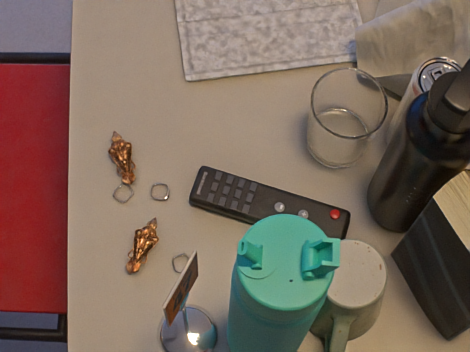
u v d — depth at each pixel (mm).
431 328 831
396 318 833
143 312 828
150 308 830
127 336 819
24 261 1146
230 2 961
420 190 749
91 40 942
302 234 580
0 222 1166
